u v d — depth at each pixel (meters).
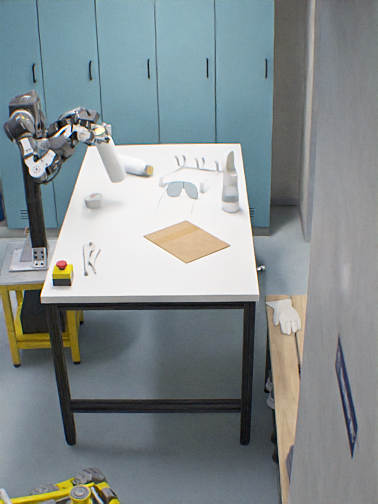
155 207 3.350
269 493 2.962
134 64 4.064
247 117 4.214
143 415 3.360
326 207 1.240
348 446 1.023
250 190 4.465
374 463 0.847
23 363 3.679
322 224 1.291
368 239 0.895
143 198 3.428
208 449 3.176
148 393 3.481
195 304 2.817
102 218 3.278
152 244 3.080
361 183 0.932
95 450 3.184
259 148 4.316
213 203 3.370
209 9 3.876
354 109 0.961
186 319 3.953
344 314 1.072
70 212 3.335
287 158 4.819
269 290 4.159
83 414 3.371
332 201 1.174
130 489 2.999
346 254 1.053
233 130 4.262
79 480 2.889
